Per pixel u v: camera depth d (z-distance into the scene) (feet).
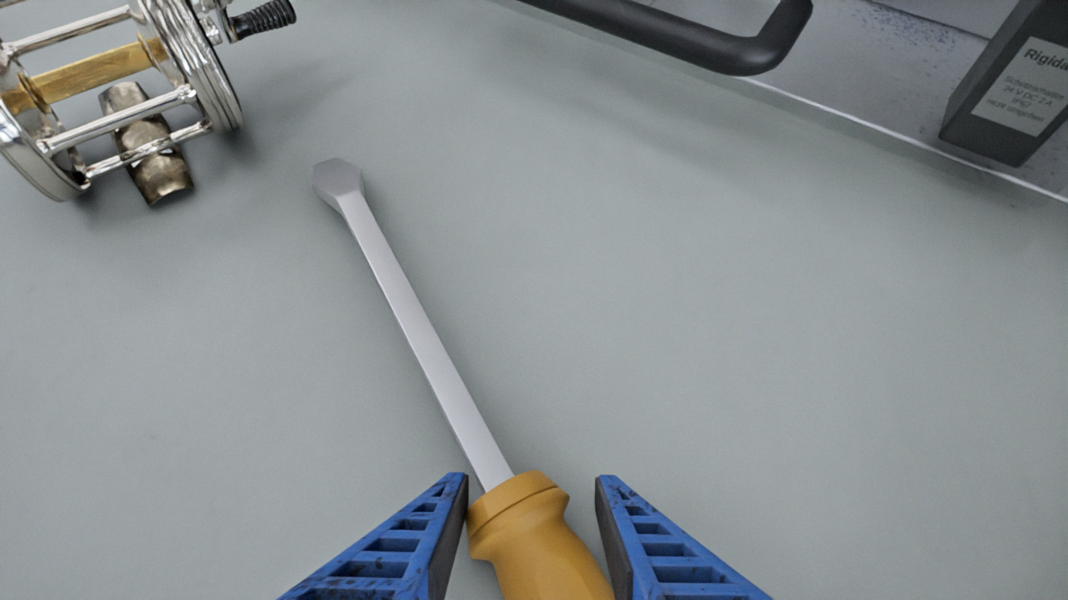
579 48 0.847
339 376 0.550
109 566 0.454
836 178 0.708
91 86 0.622
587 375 0.555
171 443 0.511
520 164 0.712
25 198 0.669
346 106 0.767
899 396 0.548
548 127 0.750
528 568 0.393
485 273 0.620
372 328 0.580
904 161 0.727
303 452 0.509
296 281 0.610
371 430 0.521
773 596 0.451
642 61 0.832
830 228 0.663
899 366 0.565
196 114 0.755
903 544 0.474
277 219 0.657
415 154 0.718
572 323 0.587
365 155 0.716
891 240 0.655
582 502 0.489
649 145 0.734
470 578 0.455
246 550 0.463
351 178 0.629
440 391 0.485
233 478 0.495
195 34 0.575
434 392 0.486
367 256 0.558
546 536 0.406
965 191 0.700
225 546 0.465
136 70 0.640
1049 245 0.655
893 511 0.488
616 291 0.609
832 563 0.465
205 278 0.610
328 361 0.559
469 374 0.554
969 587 0.456
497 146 0.729
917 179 0.710
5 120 0.519
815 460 0.512
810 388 0.551
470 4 0.907
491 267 0.624
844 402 0.543
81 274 0.610
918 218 0.674
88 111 0.756
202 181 0.688
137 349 0.562
